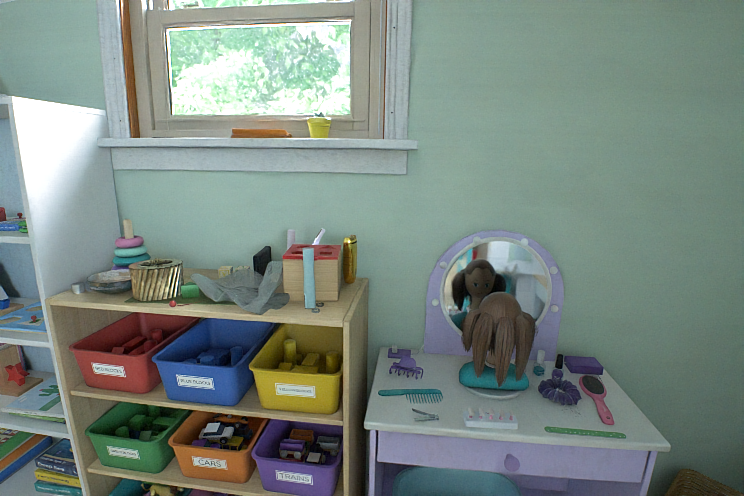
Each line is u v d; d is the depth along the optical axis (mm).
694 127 1008
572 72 1014
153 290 944
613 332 1160
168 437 1083
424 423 871
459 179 1111
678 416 1197
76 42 1146
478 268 1116
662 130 1019
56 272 1022
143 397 1000
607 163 1055
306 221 1191
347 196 1159
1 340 1048
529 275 1104
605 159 1053
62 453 1295
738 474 1219
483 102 1057
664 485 1258
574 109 1034
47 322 1009
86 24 1130
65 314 995
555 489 1259
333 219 1180
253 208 1201
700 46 962
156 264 970
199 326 1167
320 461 1110
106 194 1186
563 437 828
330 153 1120
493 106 1056
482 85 1047
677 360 1156
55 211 1011
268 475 1002
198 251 1256
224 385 951
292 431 1203
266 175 1173
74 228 1075
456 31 1024
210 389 961
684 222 1065
